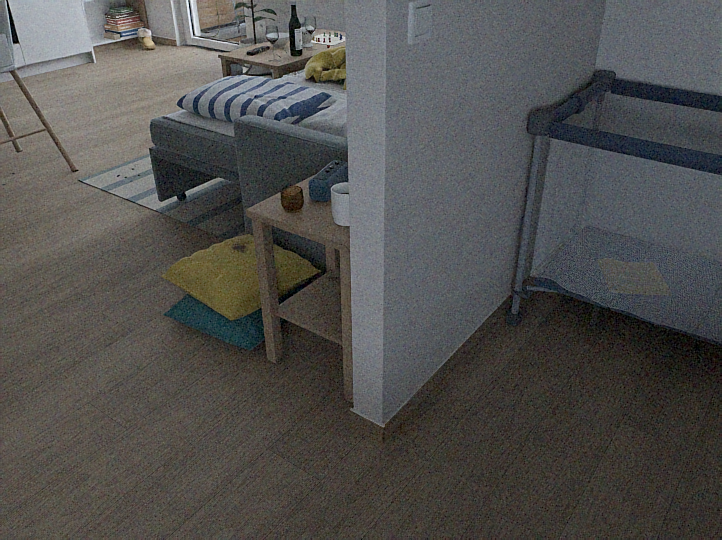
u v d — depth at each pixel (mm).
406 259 1585
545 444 1781
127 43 6169
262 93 2781
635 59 2242
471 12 1476
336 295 2068
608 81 2242
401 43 1284
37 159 3652
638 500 1618
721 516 1576
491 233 1998
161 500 1631
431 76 1418
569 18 1984
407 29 1287
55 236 2854
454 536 1534
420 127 1446
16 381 2025
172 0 5938
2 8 3058
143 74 5246
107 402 1940
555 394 1953
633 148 1750
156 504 1620
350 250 1546
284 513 1594
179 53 5876
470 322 2086
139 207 3101
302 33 3931
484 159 1785
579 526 1555
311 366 2075
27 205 3131
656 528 1548
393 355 1691
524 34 1750
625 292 1982
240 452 1766
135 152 3733
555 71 2024
